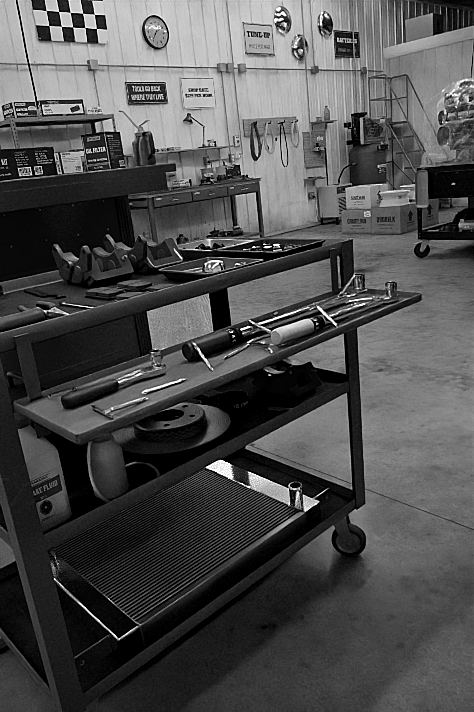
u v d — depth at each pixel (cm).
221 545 152.5
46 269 223.1
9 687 144.7
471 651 139.8
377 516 195.2
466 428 247.2
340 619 154.0
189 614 138.2
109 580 144.1
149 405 88.4
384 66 1071.7
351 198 851.1
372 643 145.4
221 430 139.4
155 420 141.4
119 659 127.6
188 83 794.8
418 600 157.4
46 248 222.2
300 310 128.6
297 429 264.1
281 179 943.2
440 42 988.0
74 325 102.8
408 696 130.3
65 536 108.1
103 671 124.9
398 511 196.6
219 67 821.4
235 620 157.8
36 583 105.1
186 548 152.9
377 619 152.6
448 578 164.0
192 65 797.3
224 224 878.3
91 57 698.6
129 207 242.5
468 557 171.3
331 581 168.1
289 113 932.5
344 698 131.6
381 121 994.4
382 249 700.0
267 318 125.5
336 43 976.9
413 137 1071.8
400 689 132.2
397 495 205.6
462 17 1222.2
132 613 132.4
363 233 843.8
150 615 130.7
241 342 119.3
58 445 123.3
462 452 228.7
